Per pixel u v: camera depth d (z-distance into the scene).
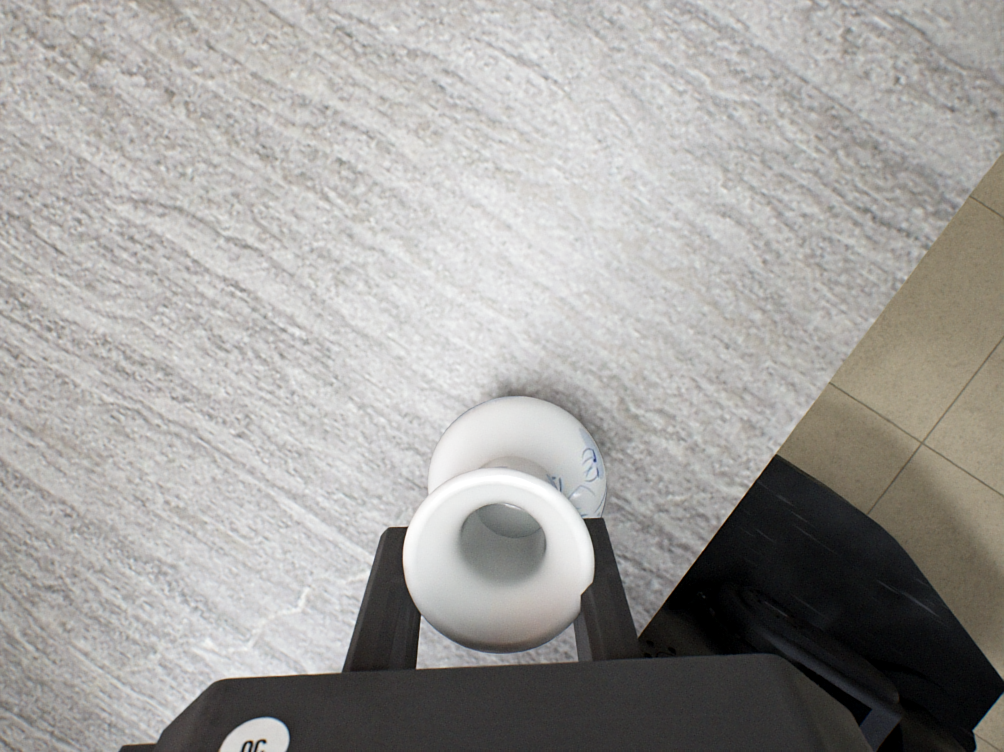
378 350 0.251
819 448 1.001
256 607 0.265
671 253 0.239
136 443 0.262
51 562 0.270
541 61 0.236
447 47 0.238
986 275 0.958
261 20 0.242
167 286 0.254
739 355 0.241
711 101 0.233
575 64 0.235
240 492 0.261
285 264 0.250
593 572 0.152
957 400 0.979
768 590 0.856
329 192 0.246
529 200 0.241
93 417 0.262
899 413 0.987
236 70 0.244
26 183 0.254
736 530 0.851
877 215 0.233
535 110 0.238
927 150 0.230
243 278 0.252
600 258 0.241
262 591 0.264
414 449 0.254
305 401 0.255
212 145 0.248
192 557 0.265
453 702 0.109
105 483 0.265
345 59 0.241
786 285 0.238
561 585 0.155
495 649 0.154
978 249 0.955
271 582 0.264
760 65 0.231
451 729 0.105
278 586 0.264
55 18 0.247
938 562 1.005
